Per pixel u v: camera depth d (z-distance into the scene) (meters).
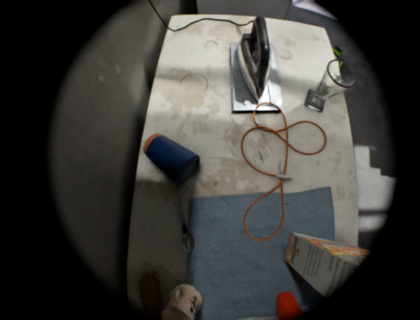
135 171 0.471
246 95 0.464
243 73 0.464
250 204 0.408
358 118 1.330
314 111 0.469
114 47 0.321
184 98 0.478
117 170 0.382
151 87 0.537
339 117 0.465
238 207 0.407
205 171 0.428
